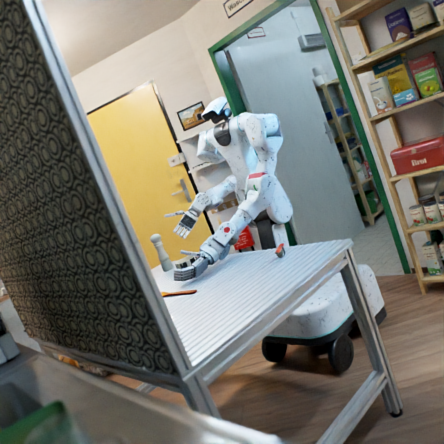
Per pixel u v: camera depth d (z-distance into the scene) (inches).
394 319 92.38
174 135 146.56
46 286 58.04
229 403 86.08
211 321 50.33
